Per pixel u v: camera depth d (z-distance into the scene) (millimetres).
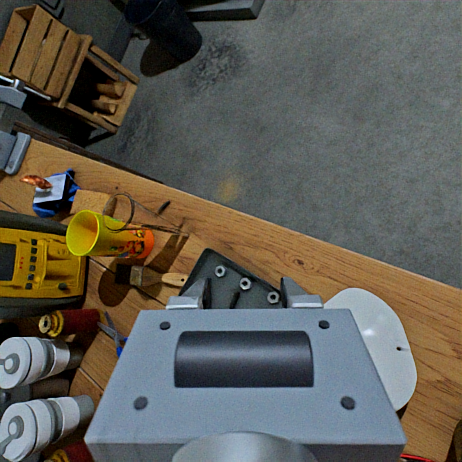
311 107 1483
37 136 1274
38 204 735
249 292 492
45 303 590
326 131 1427
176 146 1863
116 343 594
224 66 1789
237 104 1698
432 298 378
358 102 1378
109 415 135
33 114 1985
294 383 143
